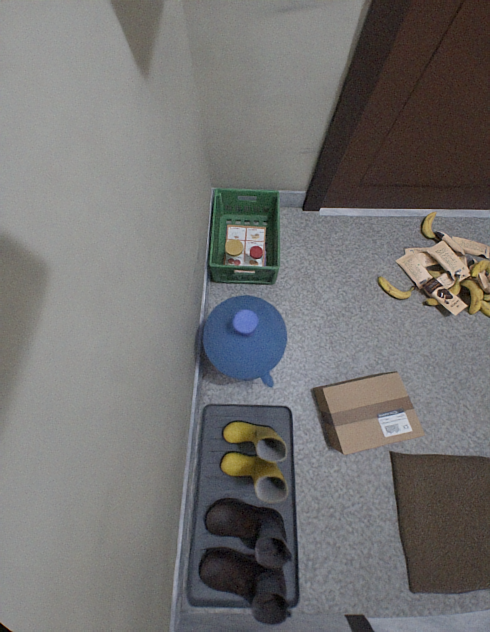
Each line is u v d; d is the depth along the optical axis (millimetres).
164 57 528
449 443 963
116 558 386
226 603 789
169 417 619
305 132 937
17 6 190
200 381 971
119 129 353
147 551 516
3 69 187
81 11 269
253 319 582
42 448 235
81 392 284
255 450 928
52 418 244
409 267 1160
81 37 272
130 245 386
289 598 806
